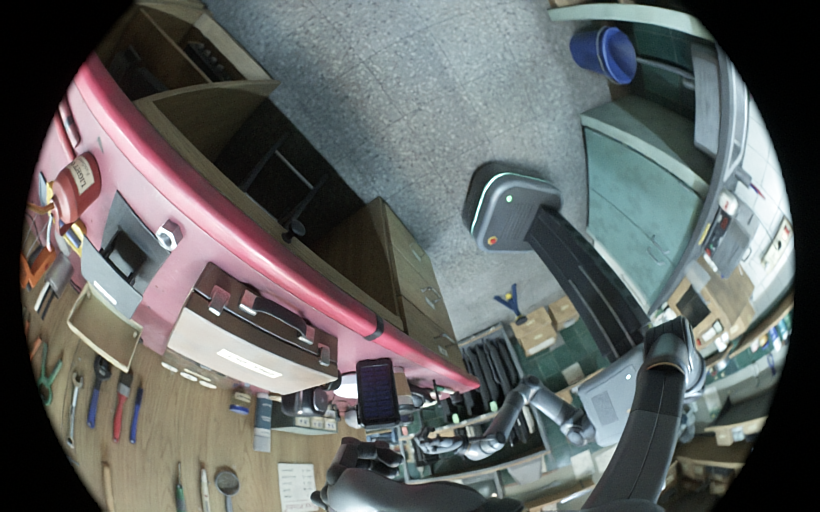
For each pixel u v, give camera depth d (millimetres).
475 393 2278
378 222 929
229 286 226
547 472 1486
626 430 114
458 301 1847
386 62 644
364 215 1042
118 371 211
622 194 843
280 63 550
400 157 961
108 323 194
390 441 2317
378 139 884
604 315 633
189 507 165
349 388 467
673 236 563
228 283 226
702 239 392
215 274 213
